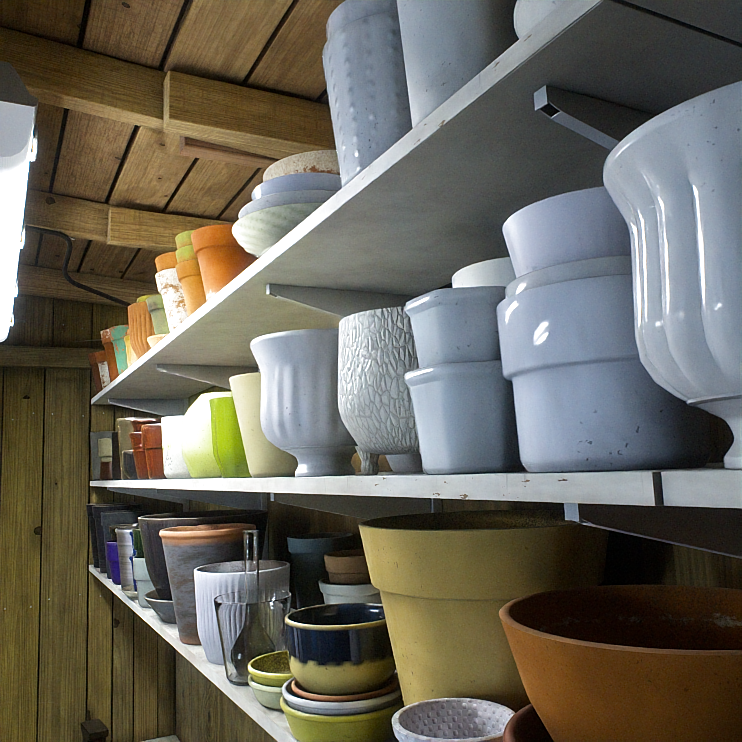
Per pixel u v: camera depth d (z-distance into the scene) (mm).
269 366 823
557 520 848
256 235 915
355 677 779
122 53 1278
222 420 1084
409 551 677
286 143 1374
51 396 2543
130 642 2553
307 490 789
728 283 311
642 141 341
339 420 792
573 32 450
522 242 488
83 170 1757
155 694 2568
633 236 381
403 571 685
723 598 578
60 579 2477
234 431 1072
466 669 665
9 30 1209
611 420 431
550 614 587
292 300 1033
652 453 427
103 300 2619
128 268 2540
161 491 1677
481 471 556
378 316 678
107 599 2538
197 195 1886
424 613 682
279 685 903
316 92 1385
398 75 690
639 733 417
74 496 2533
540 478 454
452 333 568
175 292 1432
